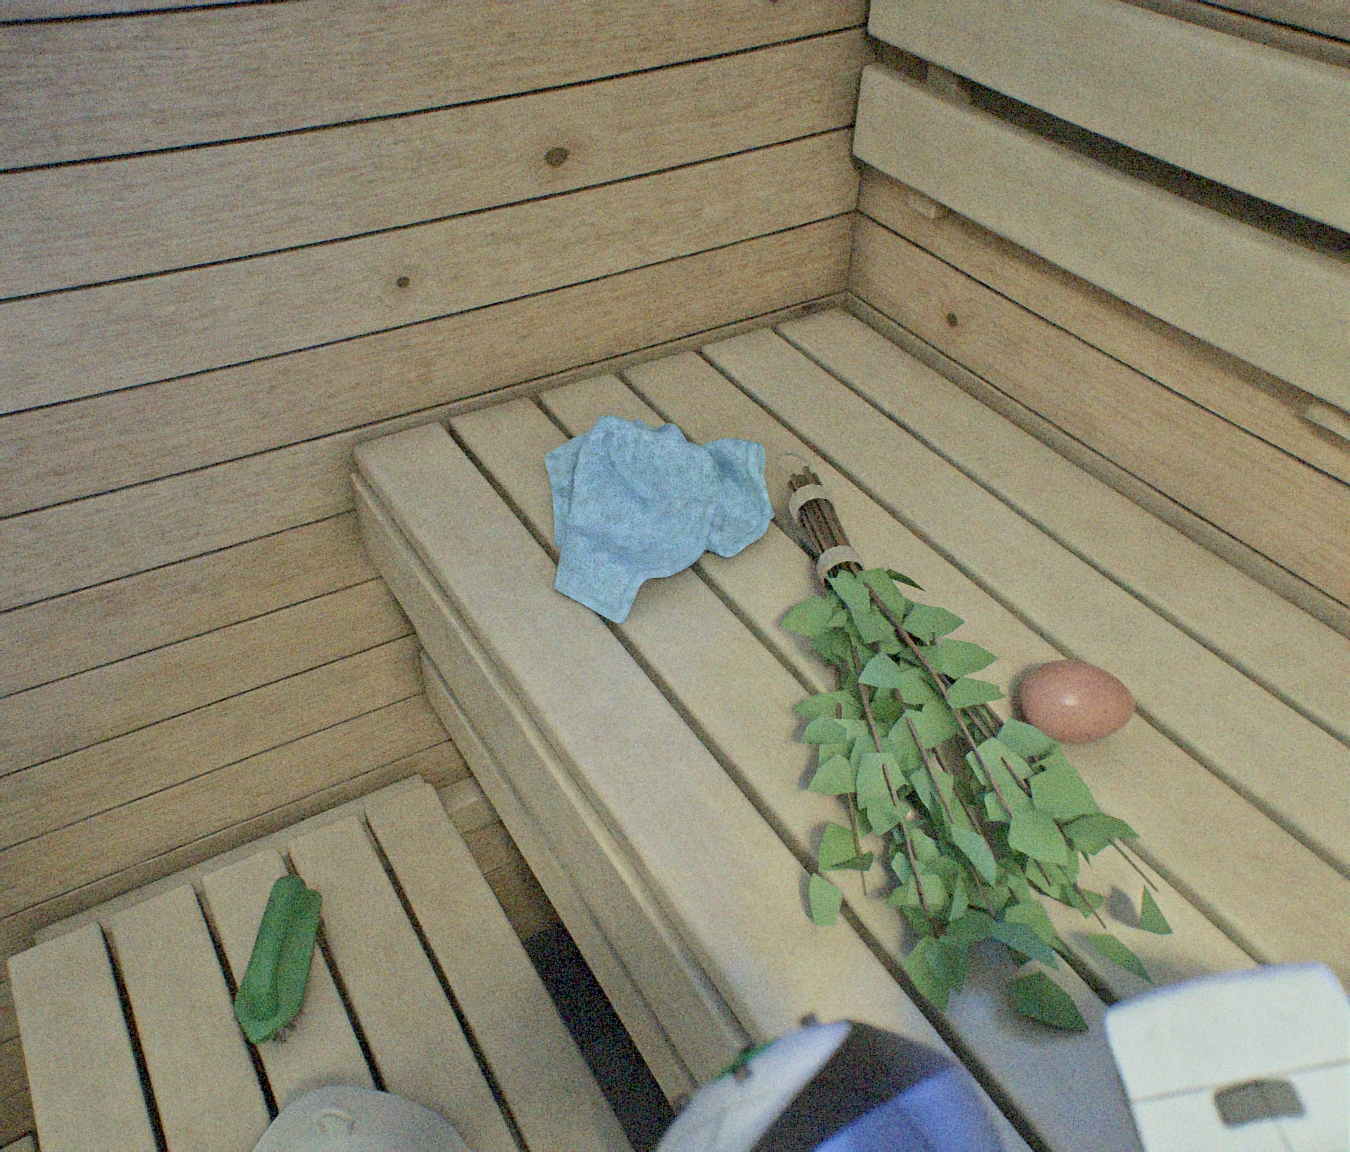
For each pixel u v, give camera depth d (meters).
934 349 1.333
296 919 1.282
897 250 1.333
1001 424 1.237
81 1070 1.207
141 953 1.298
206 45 0.963
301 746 1.401
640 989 1.048
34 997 1.264
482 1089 1.185
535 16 1.073
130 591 1.184
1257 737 0.919
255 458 1.170
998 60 1.081
